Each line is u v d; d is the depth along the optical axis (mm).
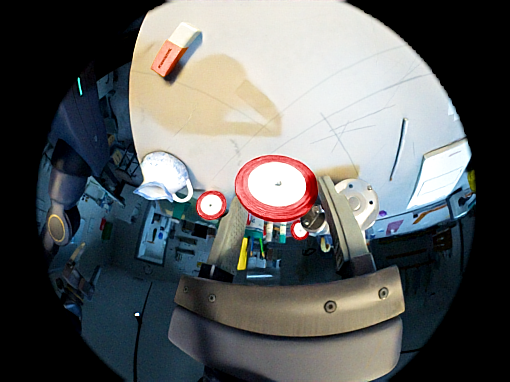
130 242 2540
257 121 138
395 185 181
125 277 1803
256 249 8981
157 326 918
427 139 54
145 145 173
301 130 140
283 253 3860
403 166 128
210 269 70
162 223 5843
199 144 181
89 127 62
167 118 128
